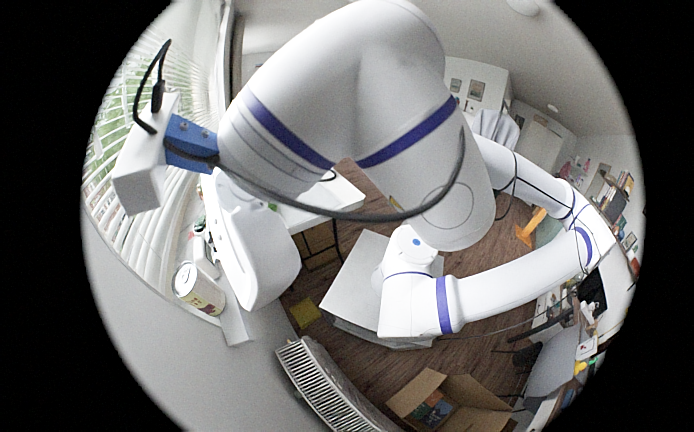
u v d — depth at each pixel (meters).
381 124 0.079
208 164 0.065
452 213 0.107
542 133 1.804
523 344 0.606
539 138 1.924
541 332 0.478
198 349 0.085
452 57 1.845
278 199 0.064
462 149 0.076
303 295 1.017
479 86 1.794
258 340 0.305
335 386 0.251
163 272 0.121
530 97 1.562
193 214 0.385
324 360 0.382
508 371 0.466
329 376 0.283
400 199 0.118
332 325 0.797
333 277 1.167
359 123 0.082
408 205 0.118
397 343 0.705
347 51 0.053
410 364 0.699
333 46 0.051
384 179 0.110
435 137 0.079
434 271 0.706
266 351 0.300
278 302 0.900
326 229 1.447
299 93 0.061
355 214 0.065
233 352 0.164
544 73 0.562
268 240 0.108
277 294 0.118
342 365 0.682
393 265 0.444
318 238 1.356
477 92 1.887
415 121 0.074
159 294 0.069
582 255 0.107
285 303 0.943
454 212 0.106
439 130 0.077
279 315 0.727
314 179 0.110
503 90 1.488
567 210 0.175
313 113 0.069
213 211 0.117
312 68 0.056
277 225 0.128
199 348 0.089
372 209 1.834
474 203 0.103
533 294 0.181
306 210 0.064
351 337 0.837
